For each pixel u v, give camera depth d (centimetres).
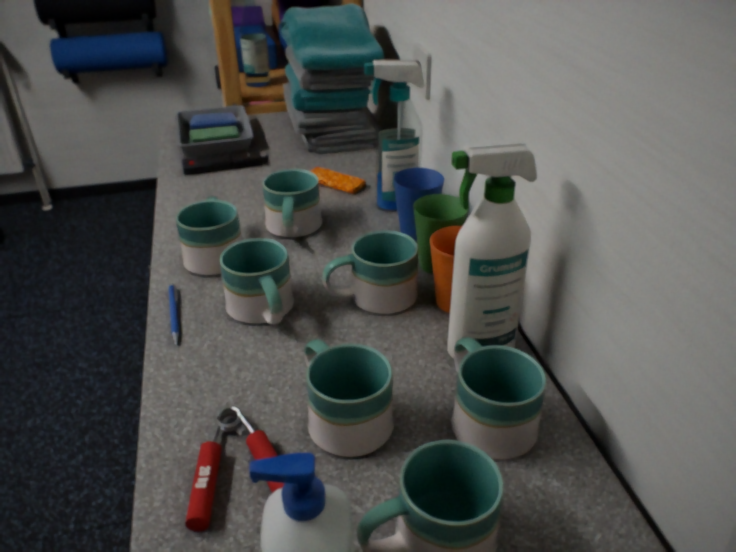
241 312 90.1
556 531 63.8
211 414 77.0
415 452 61.6
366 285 90.7
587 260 72.8
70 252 276.0
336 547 50.1
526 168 70.9
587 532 63.7
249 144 138.8
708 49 50.6
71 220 298.8
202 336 88.9
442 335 88.6
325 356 73.8
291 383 81.2
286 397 79.2
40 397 205.3
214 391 80.1
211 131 140.6
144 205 310.2
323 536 50.1
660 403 63.1
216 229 96.8
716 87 50.4
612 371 70.9
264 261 95.7
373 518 56.9
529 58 79.6
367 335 88.8
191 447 72.9
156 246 108.3
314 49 129.0
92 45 270.1
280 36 201.8
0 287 255.2
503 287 77.3
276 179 112.7
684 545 62.5
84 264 268.3
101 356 221.1
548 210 80.3
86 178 313.9
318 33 131.2
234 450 72.5
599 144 67.3
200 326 90.7
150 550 62.5
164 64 281.1
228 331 89.7
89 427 194.8
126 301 246.9
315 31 131.4
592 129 68.2
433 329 89.7
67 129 299.3
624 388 69.0
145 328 233.4
